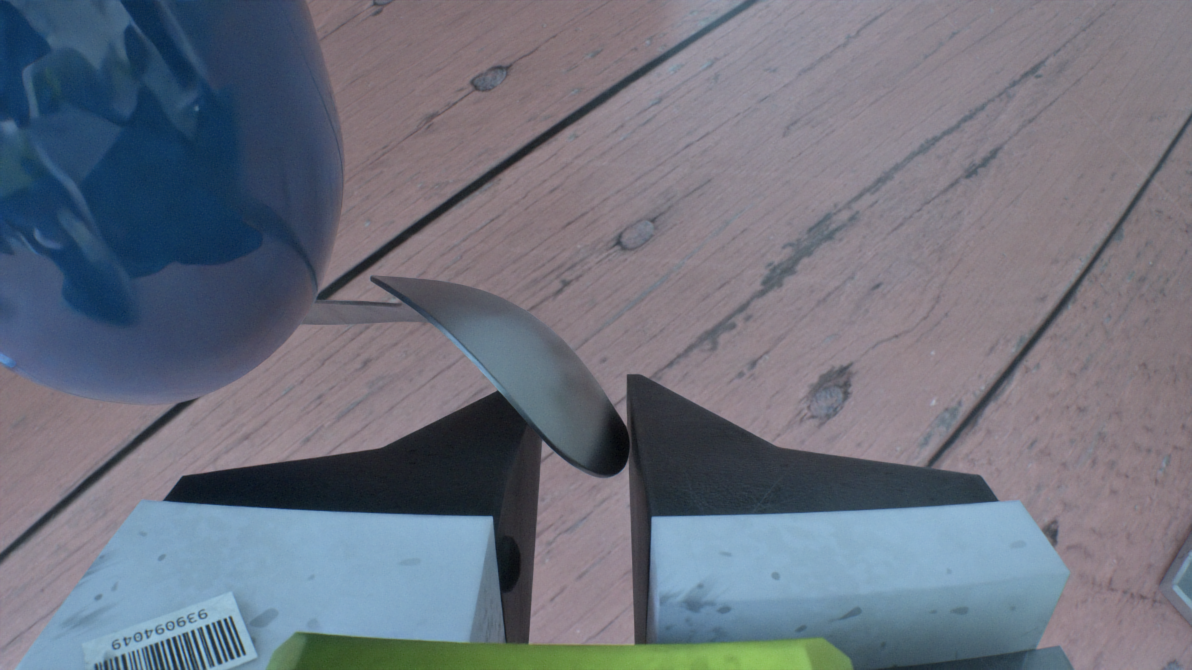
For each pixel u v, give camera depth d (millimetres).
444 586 60
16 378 285
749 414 276
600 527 260
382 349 288
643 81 341
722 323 291
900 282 297
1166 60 355
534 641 244
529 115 333
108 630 53
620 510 262
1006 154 324
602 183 318
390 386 282
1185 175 321
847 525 65
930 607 58
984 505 67
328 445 273
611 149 325
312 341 290
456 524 67
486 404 110
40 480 267
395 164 324
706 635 59
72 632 52
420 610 57
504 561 72
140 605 56
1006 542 61
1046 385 277
